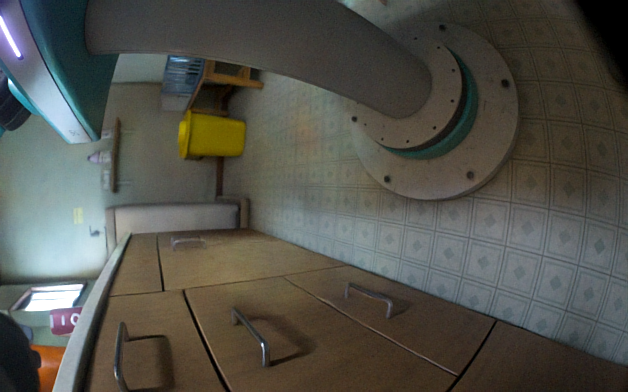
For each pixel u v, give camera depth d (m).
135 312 0.352
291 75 0.332
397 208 0.663
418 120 0.432
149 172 1.759
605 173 0.144
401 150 0.503
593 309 0.181
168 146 1.795
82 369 0.185
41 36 0.061
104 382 0.185
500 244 0.407
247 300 0.449
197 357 0.269
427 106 0.405
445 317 0.381
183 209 1.440
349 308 0.433
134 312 0.351
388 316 0.389
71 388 0.146
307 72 0.315
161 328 0.320
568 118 0.199
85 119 0.246
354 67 0.308
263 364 0.265
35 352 0.236
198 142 1.444
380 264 0.732
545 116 0.253
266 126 1.331
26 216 1.177
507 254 0.392
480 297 0.452
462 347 0.282
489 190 0.420
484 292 0.443
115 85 1.389
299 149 1.065
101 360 0.218
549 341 0.228
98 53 0.182
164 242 0.893
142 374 0.217
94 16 0.116
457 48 0.359
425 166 0.524
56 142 1.225
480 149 0.391
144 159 1.710
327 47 0.267
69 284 1.428
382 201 0.708
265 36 0.233
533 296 0.329
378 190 0.717
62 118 0.210
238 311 0.334
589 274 0.201
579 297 0.221
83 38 0.133
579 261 0.227
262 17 0.207
